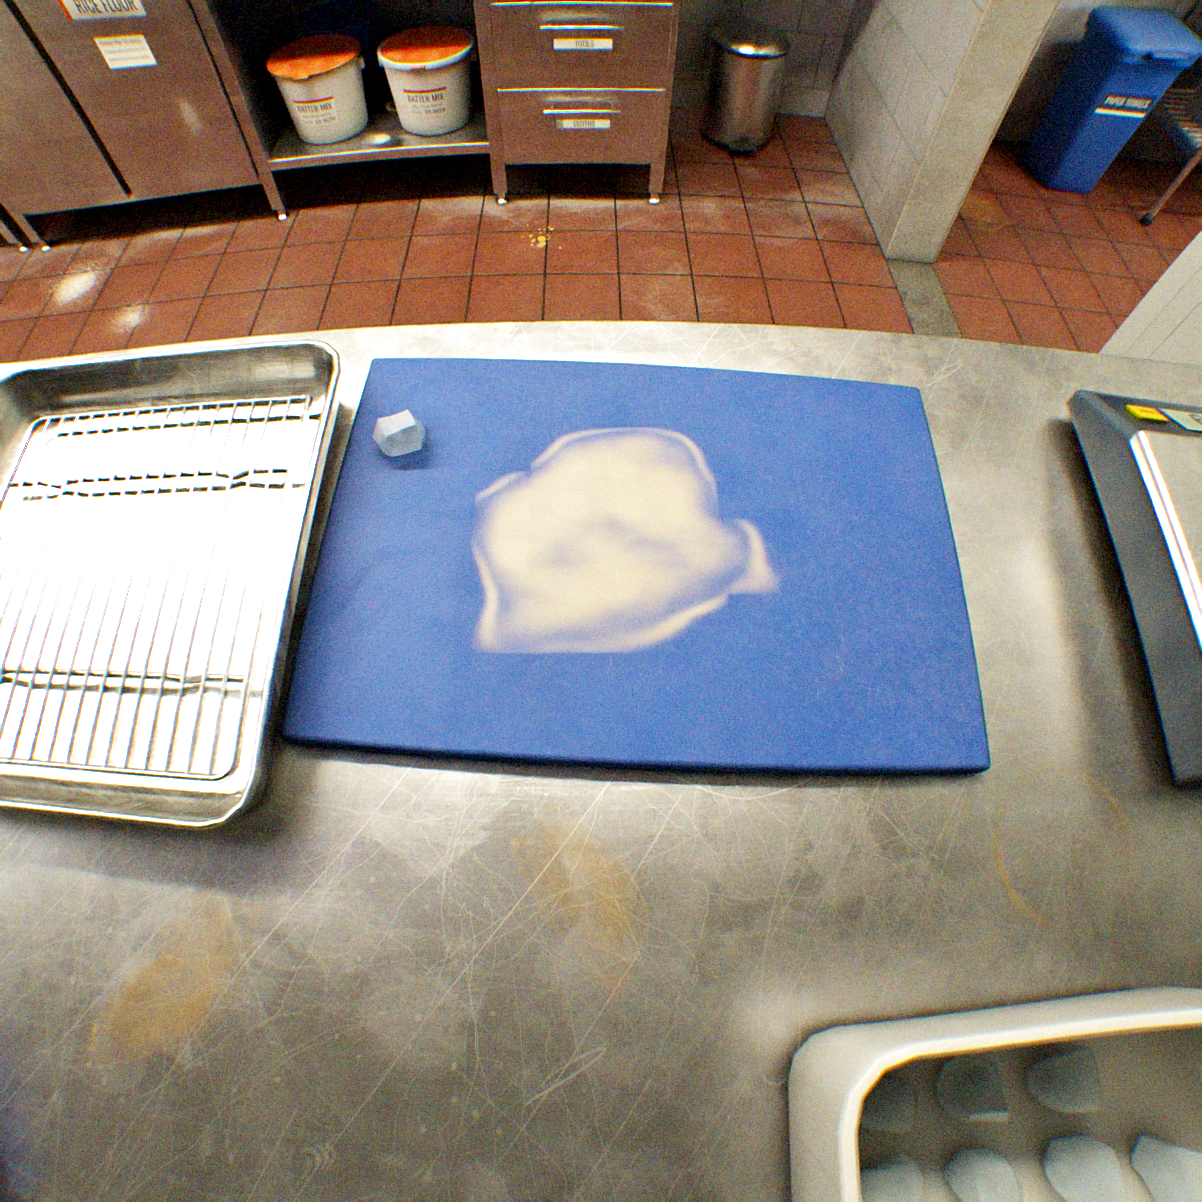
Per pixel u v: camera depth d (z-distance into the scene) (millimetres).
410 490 433
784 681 382
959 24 1339
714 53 1875
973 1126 289
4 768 360
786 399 469
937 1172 281
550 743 366
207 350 448
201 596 396
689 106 2254
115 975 316
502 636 392
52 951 319
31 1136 282
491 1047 311
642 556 414
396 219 1941
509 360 481
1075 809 361
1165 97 1985
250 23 1593
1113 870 345
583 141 1749
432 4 1894
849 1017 317
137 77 1471
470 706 374
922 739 367
